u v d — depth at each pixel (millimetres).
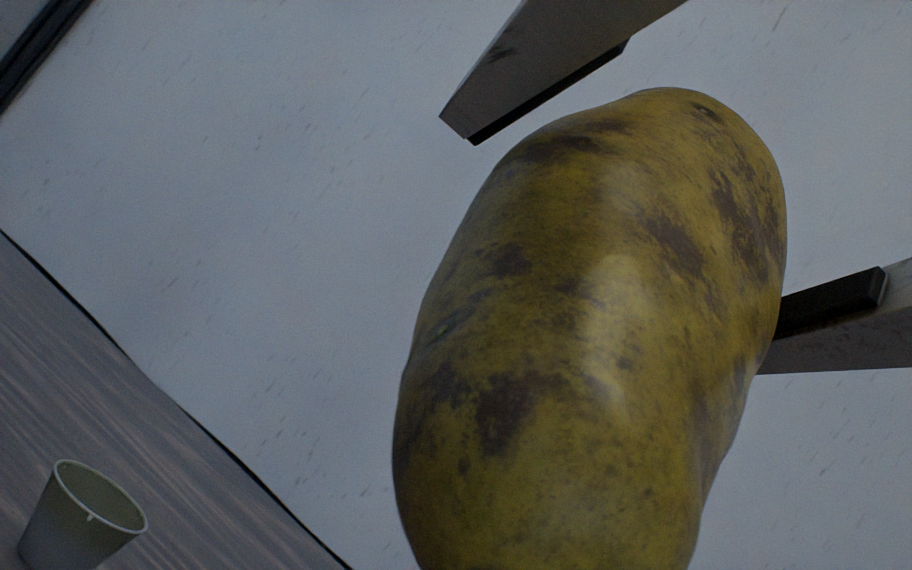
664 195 130
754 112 795
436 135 856
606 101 823
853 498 720
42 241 937
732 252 138
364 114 868
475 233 125
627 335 110
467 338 109
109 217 925
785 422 747
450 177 847
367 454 815
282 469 835
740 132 159
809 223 764
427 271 835
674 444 106
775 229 157
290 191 869
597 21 132
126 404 766
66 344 789
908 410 723
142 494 639
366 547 806
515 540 98
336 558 950
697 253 129
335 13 903
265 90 907
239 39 927
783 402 750
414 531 106
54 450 603
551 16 135
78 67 957
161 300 883
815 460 736
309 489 822
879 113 766
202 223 892
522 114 153
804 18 802
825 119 772
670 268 122
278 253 862
